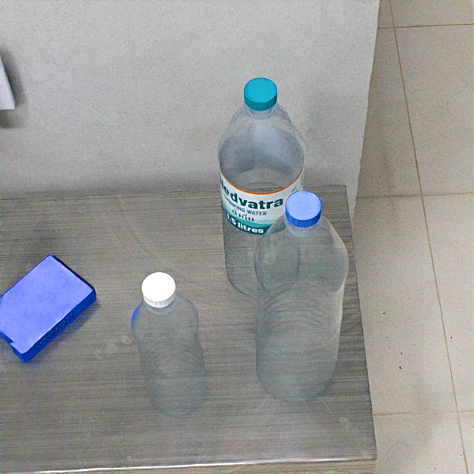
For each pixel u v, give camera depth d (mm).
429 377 1568
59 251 1214
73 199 1255
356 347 1132
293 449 1069
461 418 1529
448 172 1781
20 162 1240
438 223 1724
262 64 1109
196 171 1267
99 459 1069
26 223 1238
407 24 1980
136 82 1126
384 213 1738
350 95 1156
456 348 1594
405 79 1903
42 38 1064
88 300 1162
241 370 1121
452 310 1631
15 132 1192
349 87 1145
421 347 1597
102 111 1165
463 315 1625
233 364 1125
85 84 1126
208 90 1141
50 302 1150
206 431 1083
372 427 1080
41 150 1222
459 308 1633
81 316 1164
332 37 1077
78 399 1108
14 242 1223
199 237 1219
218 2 1030
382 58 1933
